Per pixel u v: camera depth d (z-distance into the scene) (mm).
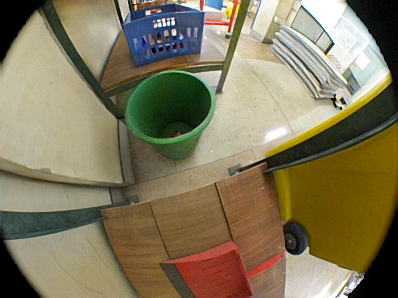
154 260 229
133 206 272
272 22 699
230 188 299
